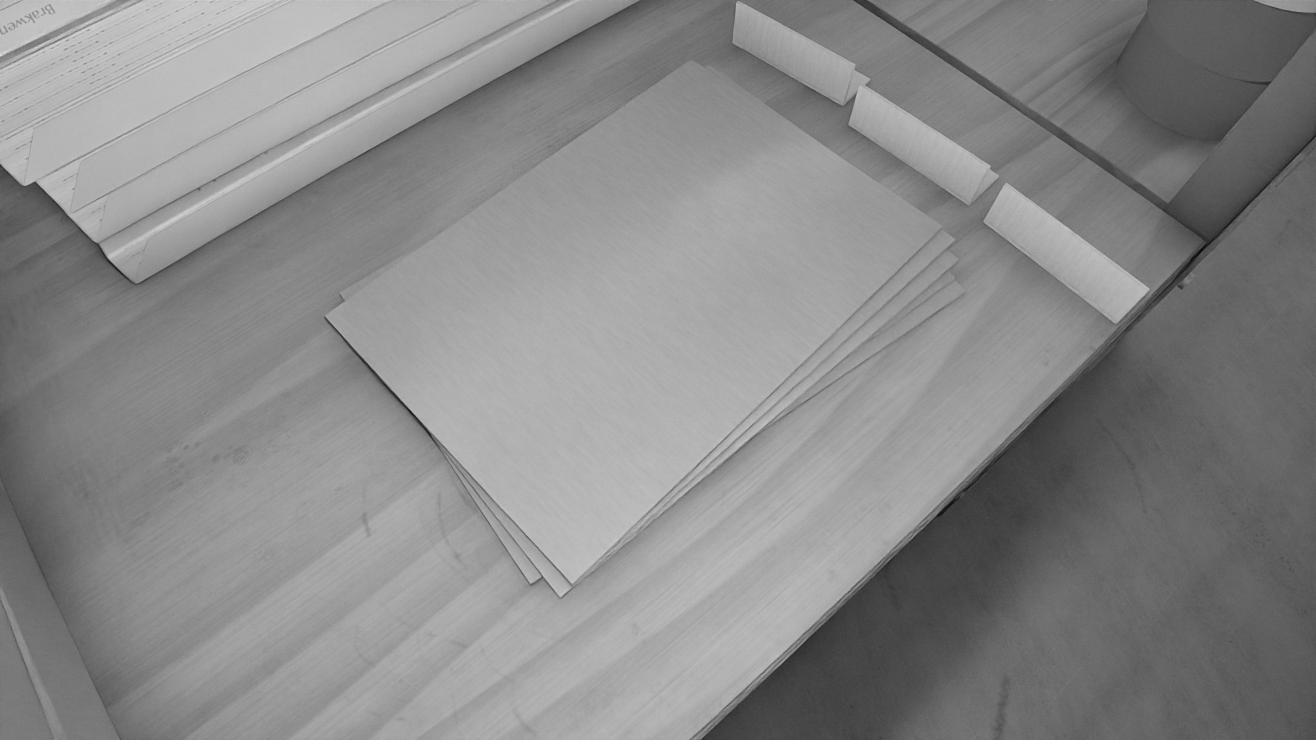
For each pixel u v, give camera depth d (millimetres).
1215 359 1976
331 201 484
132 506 385
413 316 420
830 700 1584
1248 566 1708
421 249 442
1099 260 419
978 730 1551
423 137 510
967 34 560
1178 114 502
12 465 396
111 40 354
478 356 407
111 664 347
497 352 408
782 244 442
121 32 355
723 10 574
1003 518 1772
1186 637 1634
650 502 367
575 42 556
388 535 378
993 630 1649
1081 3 580
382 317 419
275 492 389
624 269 434
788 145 481
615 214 454
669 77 512
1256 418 1892
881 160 498
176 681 344
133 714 337
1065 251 434
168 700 340
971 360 425
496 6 501
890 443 401
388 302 424
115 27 351
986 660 1619
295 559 372
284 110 452
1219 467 1828
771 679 1605
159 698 340
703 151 478
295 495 388
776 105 523
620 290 427
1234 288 2088
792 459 397
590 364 404
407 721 336
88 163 390
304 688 343
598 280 431
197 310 444
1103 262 418
